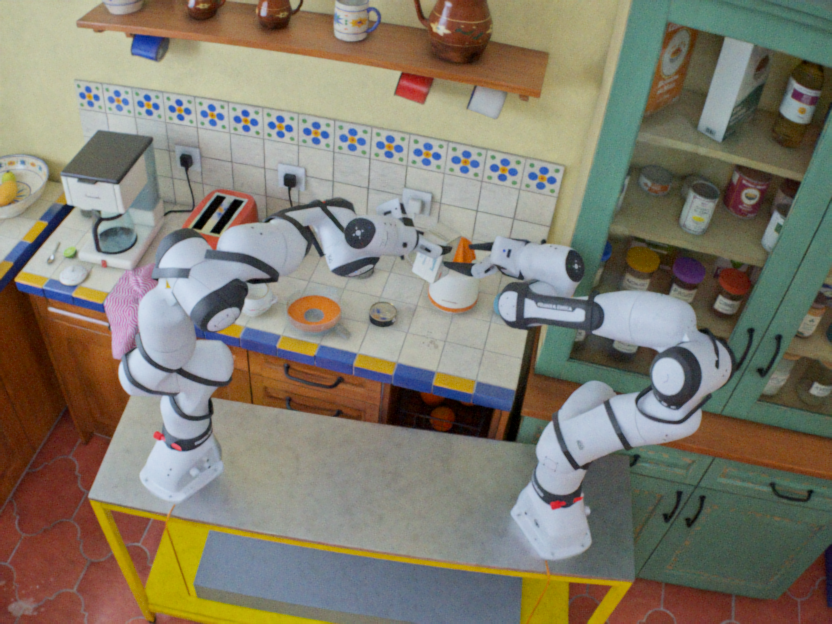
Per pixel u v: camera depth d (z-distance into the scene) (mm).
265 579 2314
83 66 2264
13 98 2414
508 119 2058
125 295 2226
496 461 2028
